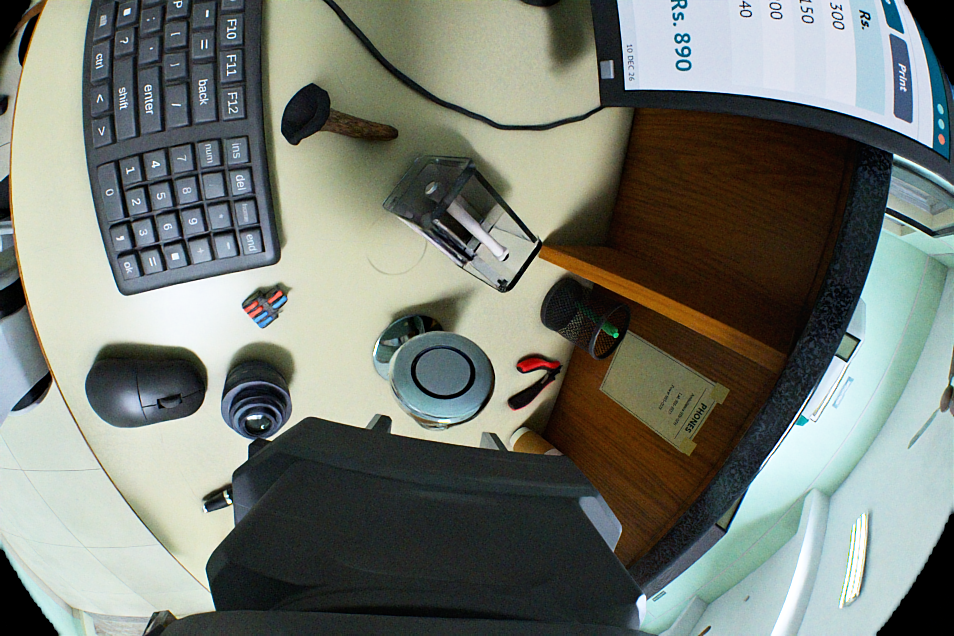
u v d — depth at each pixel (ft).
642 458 1.454
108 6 0.249
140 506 0.727
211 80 0.474
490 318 1.317
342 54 0.656
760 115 0.447
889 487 3.815
